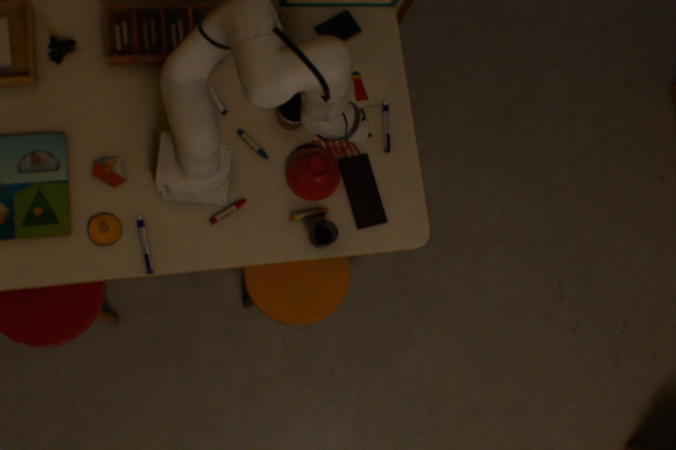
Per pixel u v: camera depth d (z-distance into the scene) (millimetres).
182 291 1658
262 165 1222
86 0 1207
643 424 1880
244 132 1218
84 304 1318
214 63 932
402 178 1281
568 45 2081
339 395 1697
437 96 1933
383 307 1769
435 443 1729
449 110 1933
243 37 789
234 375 1647
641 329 1939
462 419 1759
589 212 1976
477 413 1771
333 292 1440
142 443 1566
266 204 1209
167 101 935
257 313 1690
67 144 1148
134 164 1168
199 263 1161
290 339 1696
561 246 1930
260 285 1407
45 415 1528
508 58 2017
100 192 1145
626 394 1886
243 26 789
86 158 1151
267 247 1194
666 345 1949
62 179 1121
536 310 1871
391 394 1728
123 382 1583
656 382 1917
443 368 1774
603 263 1953
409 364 1755
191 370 1625
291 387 1673
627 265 1971
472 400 1775
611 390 1877
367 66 1310
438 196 1870
